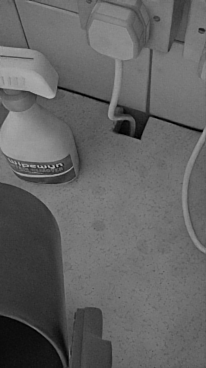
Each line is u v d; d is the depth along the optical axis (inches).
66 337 7.99
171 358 20.10
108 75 22.62
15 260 8.06
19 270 7.90
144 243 22.00
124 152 23.77
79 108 24.86
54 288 8.40
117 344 20.42
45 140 19.48
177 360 20.06
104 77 22.90
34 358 9.44
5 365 9.66
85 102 24.97
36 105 18.28
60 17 20.03
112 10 14.94
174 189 22.90
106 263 21.75
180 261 21.60
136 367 20.04
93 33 15.71
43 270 8.42
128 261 21.73
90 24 15.37
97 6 15.05
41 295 7.80
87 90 24.60
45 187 23.30
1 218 8.96
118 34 15.27
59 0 19.08
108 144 23.98
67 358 7.59
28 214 9.55
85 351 6.62
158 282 21.30
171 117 23.90
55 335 7.41
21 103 17.05
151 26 16.01
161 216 22.43
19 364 9.56
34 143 19.58
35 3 19.87
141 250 21.88
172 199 22.72
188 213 22.13
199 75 15.65
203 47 15.99
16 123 18.62
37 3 19.84
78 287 21.41
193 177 23.08
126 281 21.40
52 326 7.48
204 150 23.59
